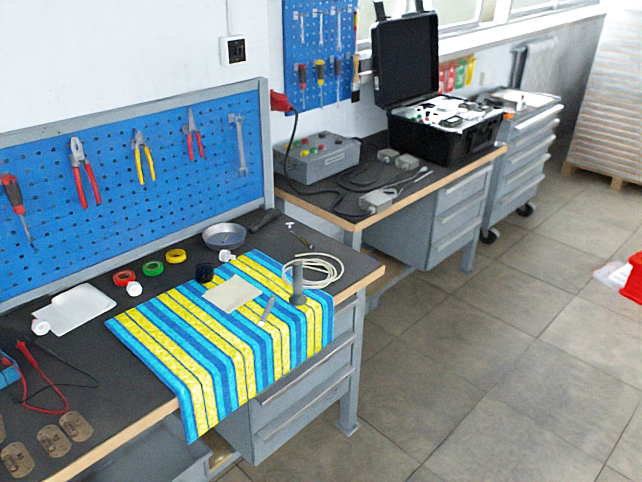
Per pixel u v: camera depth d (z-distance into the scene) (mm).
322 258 1724
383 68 2493
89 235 1518
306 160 2139
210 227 1808
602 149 4036
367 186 2206
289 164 2211
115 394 1215
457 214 2655
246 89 1723
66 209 1439
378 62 2403
